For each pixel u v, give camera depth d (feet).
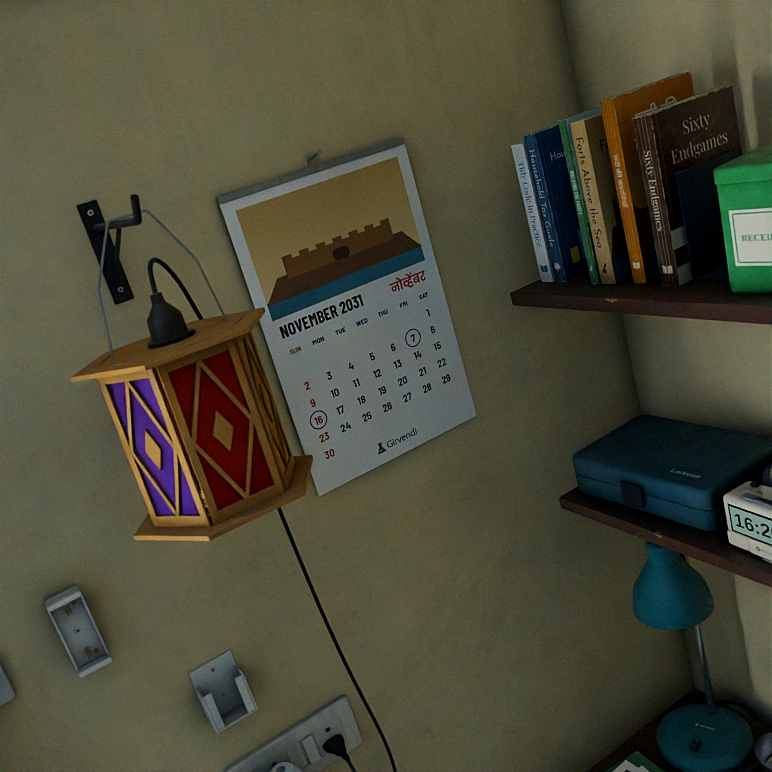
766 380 3.884
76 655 3.314
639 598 4.255
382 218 3.703
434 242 3.877
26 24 2.932
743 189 2.766
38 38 2.957
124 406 2.671
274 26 3.361
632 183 3.301
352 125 3.590
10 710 3.257
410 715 4.224
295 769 3.733
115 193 3.161
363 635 4.012
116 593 3.393
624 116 3.230
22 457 3.140
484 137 3.925
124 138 3.147
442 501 4.122
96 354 3.215
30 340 3.092
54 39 2.982
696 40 3.493
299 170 3.478
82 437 3.235
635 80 3.836
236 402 2.656
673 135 3.116
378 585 4.011
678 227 3.200
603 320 4.461
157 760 3.589
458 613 4.277
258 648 3.746
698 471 3.688
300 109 3.466
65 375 3.171
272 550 3.707
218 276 3.402
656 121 3.064
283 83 3.414
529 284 3.966
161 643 3.519
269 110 3.403
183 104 3.234
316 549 3.815
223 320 2.888
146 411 2.611
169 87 3.199
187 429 2.591
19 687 3.261
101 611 3.374
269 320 3.516
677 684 5.218
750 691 4.867
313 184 3.521
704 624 4.979
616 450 4.105
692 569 4.224
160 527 2.796
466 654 4.344
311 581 3.828
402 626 4.117
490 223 4.014
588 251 3.583
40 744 3.334
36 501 3.188
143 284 3.262
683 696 5.021
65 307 3.135
